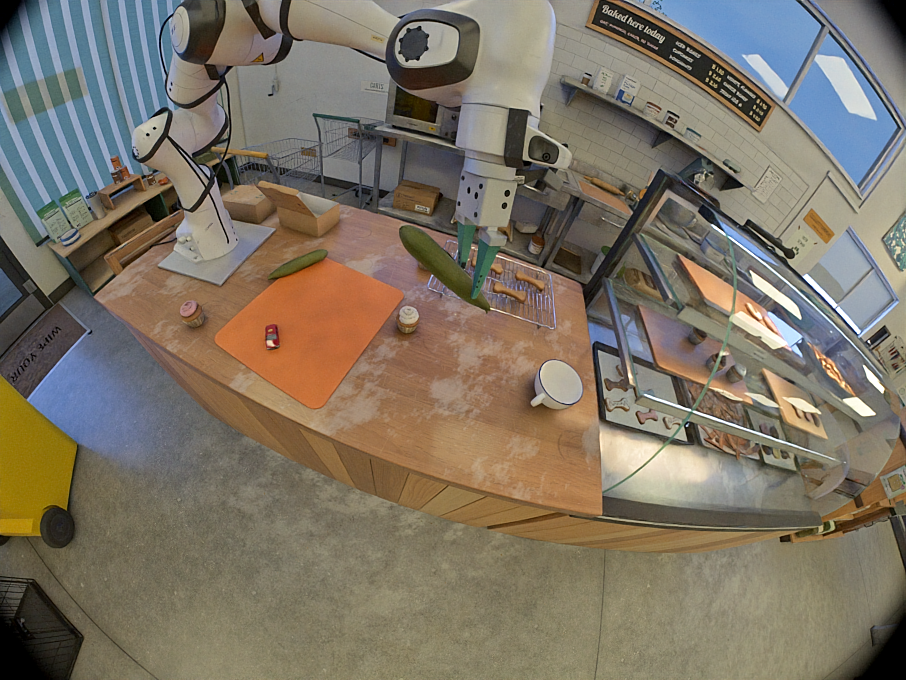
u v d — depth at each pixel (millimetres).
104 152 1163
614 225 1846
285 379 493
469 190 308
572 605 932
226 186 2417
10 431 373
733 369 616
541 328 746
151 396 1075
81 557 485
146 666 366
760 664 586
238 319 548
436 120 1738
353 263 752
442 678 681
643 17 1205
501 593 949
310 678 583
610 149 2003
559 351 705
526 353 676
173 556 697
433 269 354
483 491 450
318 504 1047
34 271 886
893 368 1748
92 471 724
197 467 967
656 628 844
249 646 593
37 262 897
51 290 1055
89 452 764
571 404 527
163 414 1048
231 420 906
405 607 854
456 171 2531
